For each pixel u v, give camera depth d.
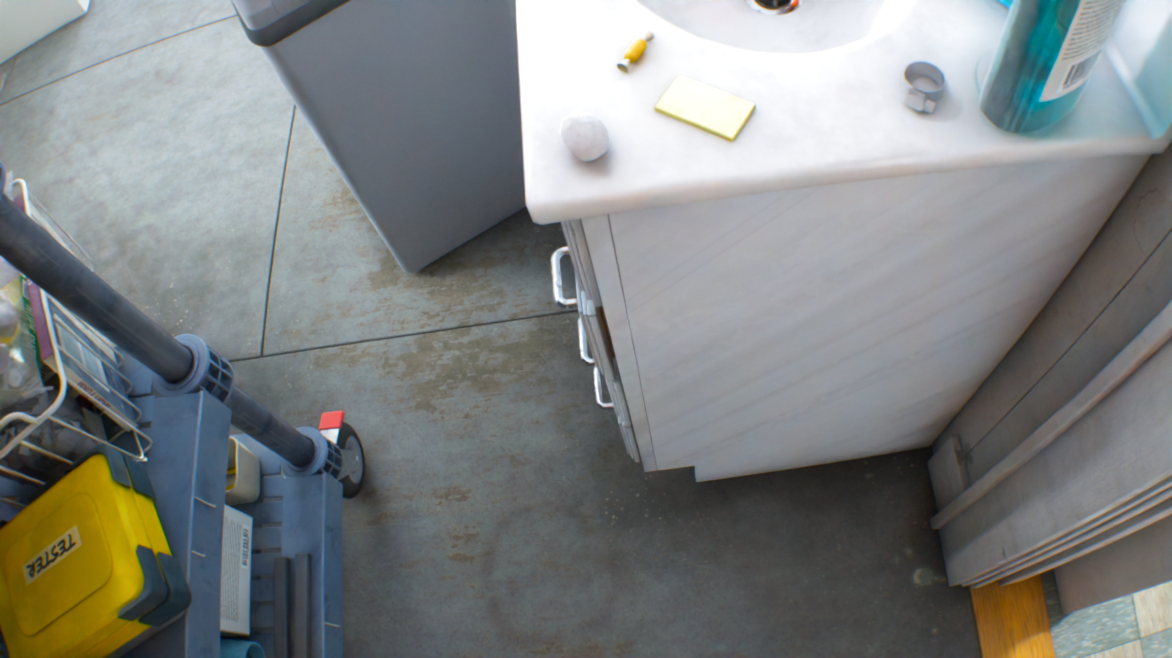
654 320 0.688
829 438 1.062
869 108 0.503
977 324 0.760
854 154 0.488
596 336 0.734
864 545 1.121
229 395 0.832
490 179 1.328
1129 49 0.477
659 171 0.501
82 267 0.615
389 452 1.289
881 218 0.567
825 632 1.075
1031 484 0.774
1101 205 0.566
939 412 1.014
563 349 1.326
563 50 0.560
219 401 0.820
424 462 1.273
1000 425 0.892
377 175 1.174
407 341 1.374
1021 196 0.549
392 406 1.324
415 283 1.423
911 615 1.065
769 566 1.129
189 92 1.769
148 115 1.762
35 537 0.599
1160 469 0.518
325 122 1.038
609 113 0.528
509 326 1.359
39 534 0.600
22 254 0.541
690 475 1.205
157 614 0.595
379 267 1.450
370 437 1.305
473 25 1.047
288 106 1.680
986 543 0.917
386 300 1.416
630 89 0.535
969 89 0.500
